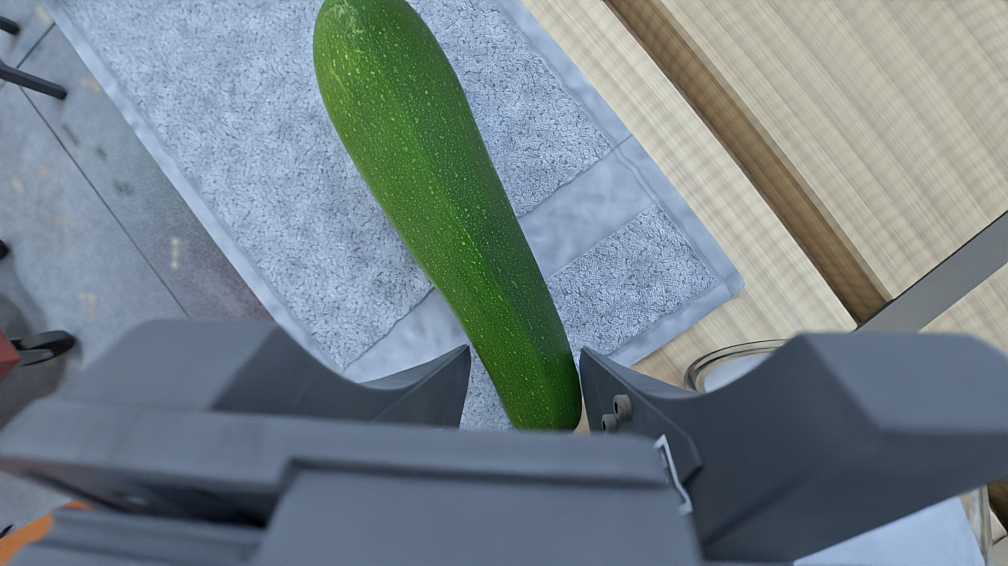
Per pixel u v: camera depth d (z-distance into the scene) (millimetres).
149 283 940
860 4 144
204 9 163
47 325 976
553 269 158
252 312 920
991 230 144
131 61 167
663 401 65
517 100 154
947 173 145
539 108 154
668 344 160
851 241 151
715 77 153
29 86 857
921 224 148
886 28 144
